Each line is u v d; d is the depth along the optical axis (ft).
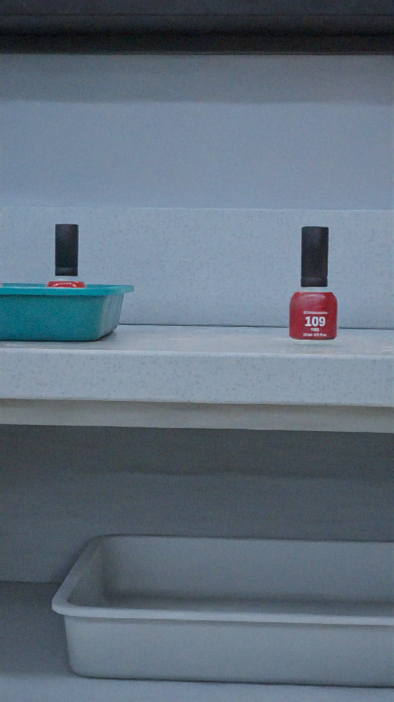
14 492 3.446
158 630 2.607
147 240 3.422
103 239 3.430
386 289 3.386
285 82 3.428
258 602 3.237
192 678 2.624
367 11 3.092
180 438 3.405
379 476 3.374
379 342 2.743
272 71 3.428
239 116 3.442
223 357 2.329
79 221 3.432
